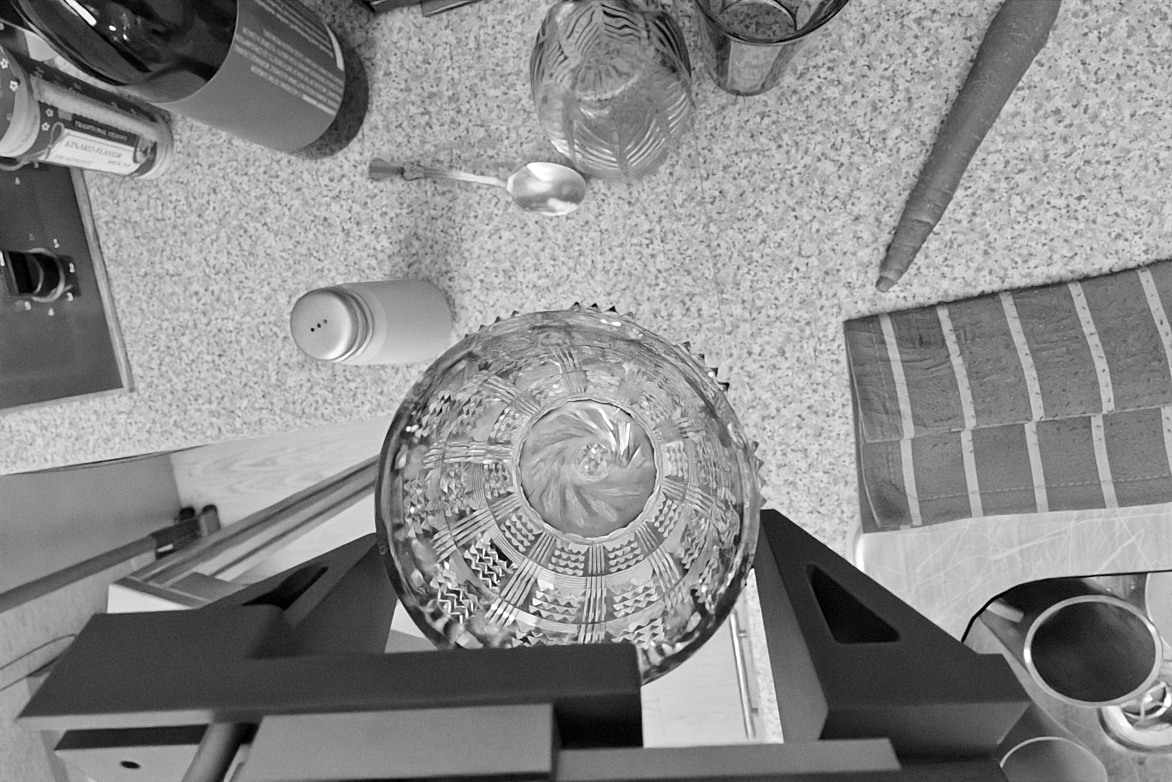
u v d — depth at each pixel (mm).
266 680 81
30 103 319
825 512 366
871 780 65
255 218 412
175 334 436
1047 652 453
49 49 390
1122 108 310
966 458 336
